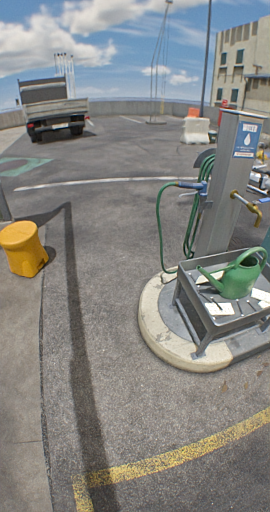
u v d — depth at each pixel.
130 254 2.062
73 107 6.029
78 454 0.859
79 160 4.585
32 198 3.093
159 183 3.427
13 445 0.854
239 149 0.832
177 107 14.049
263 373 1.156
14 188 3.467
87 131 8.120
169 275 1.643
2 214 1.953
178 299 1.355
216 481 0.732
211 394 1.095
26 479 0.730
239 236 2.296
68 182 3.523
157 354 1.288
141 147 5.484
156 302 1.451
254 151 0.853
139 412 1.039
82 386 1.150
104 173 3.824
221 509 0.620
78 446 0.891
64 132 8.311
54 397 1.089
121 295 1.687
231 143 0.816
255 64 9.379
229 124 0.791
